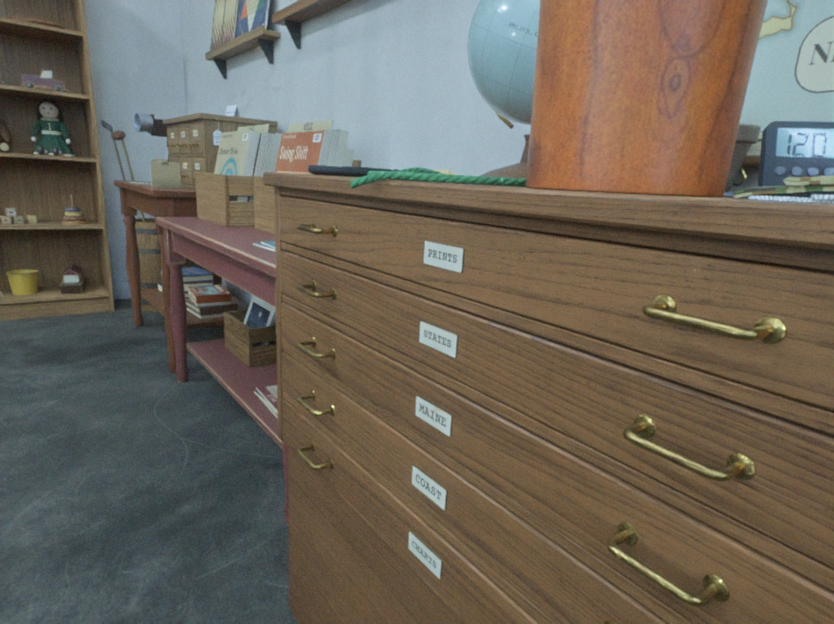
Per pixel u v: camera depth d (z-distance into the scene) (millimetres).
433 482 605
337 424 791
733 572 350
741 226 310
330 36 1919
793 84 805
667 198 345
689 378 361
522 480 494
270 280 1294
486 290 506
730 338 336
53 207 3180
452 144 1458
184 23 3298
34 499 1415
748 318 326
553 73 460
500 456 515
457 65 1411
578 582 454
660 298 367
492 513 533
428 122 1530
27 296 2994
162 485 1497
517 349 482
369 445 720
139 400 2022
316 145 1603
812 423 308
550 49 462
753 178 882
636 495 401
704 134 427
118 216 3391
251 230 1789
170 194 2108
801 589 320
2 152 2856
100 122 3230
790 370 312
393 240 623
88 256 3336
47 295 3038
